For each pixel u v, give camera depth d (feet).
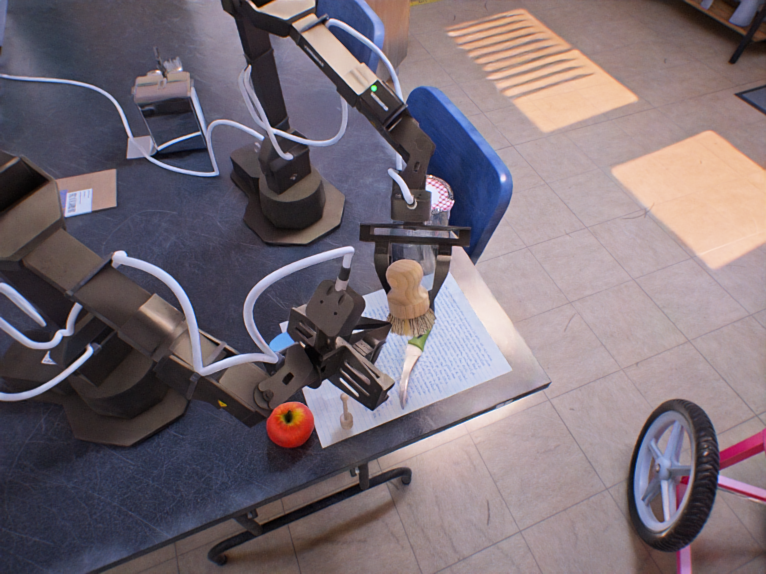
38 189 1.338
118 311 1.360
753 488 3.763
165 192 3.343
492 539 4.240
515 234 6.444
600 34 9.813
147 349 1.359
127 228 3.135
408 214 1.762
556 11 10.407
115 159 3.548
